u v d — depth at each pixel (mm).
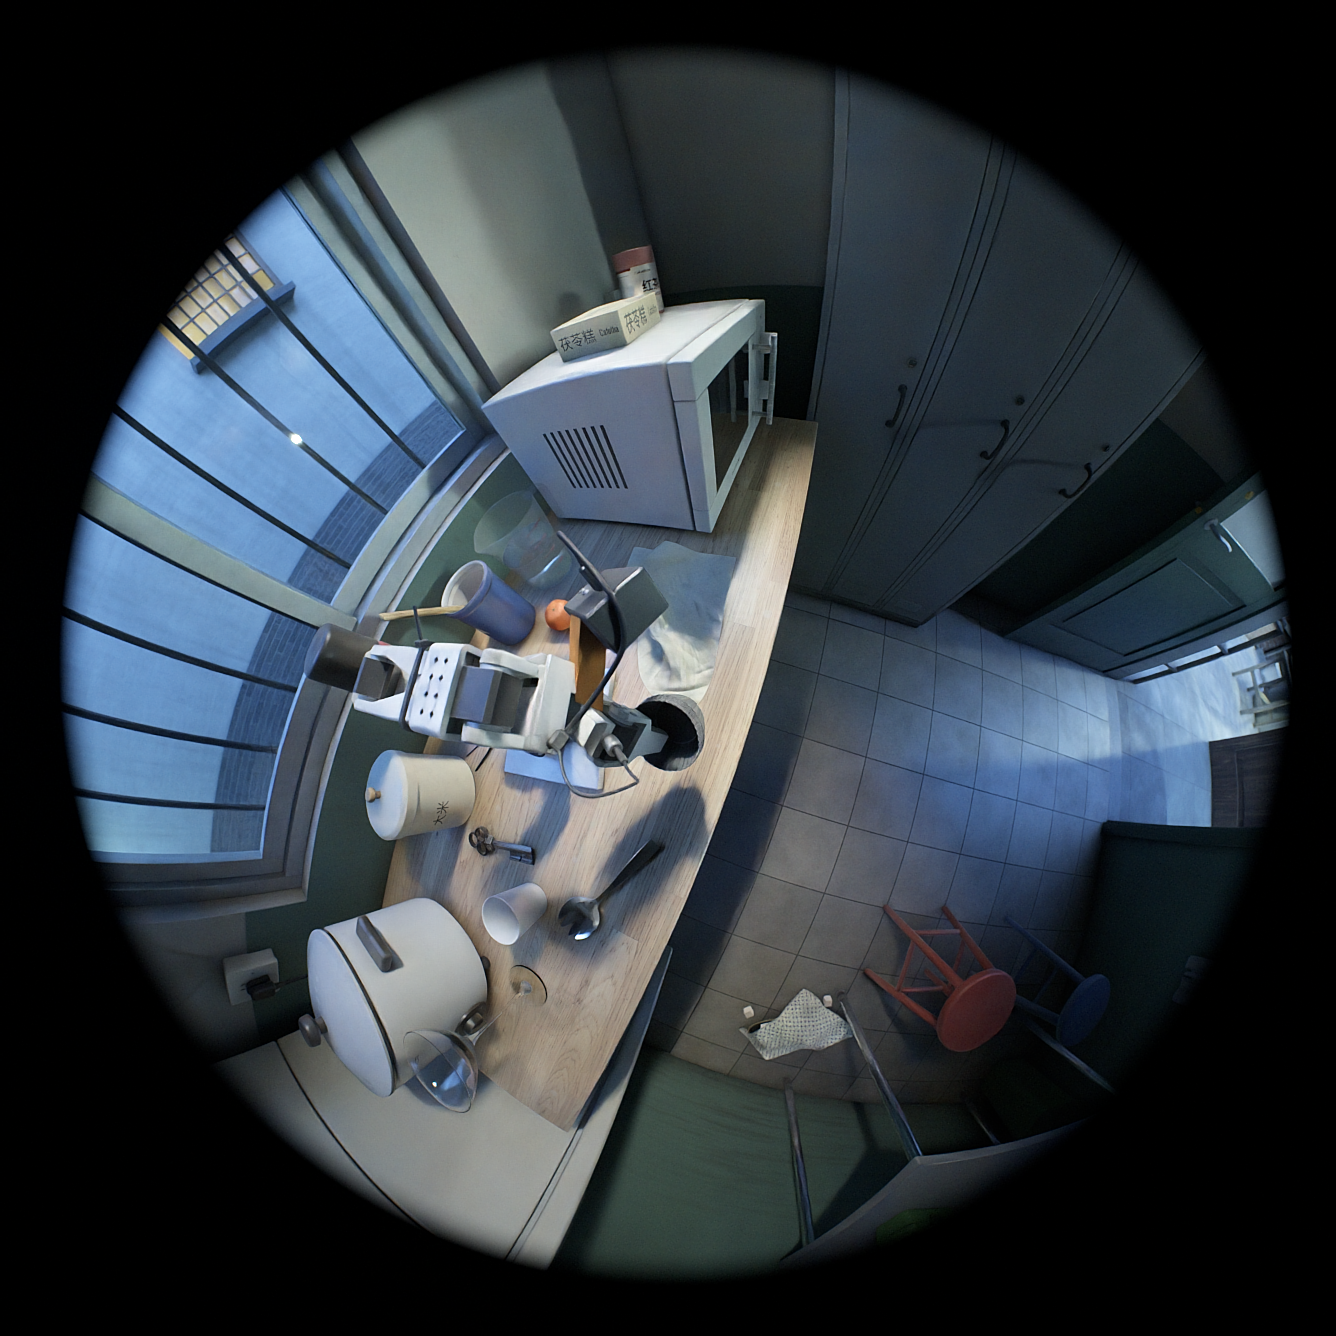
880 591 1005
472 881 320
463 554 409
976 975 332
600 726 167
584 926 274
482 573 375
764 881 906
